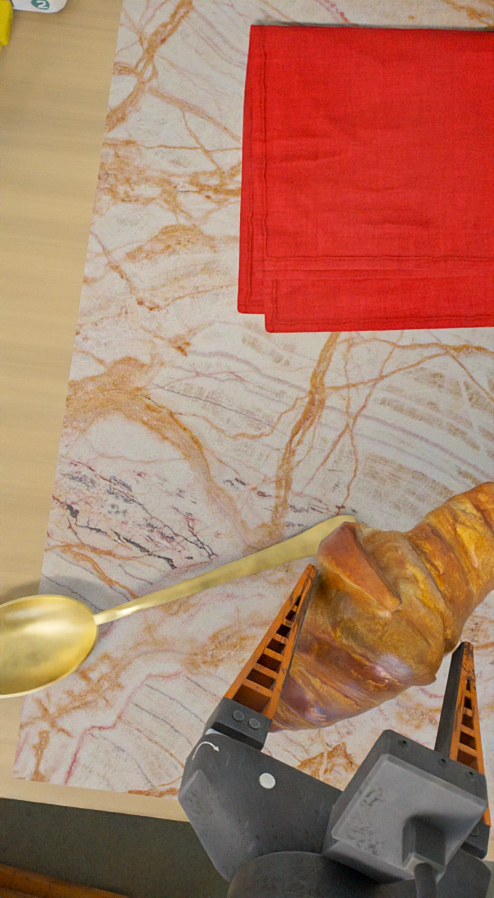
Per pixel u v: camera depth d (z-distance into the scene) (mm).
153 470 756
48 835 1519
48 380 762
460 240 763
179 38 780
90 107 777
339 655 549
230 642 746
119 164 773
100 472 756
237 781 456
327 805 464
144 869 1516
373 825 401
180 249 768
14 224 770
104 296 765
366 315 762
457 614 559
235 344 762
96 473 755
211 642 746
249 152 772
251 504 754
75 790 740
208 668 745
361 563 541
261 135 769
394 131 770
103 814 1522
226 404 759
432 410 759
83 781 739
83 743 741
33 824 1521
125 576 750
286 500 754
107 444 757
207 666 745
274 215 765
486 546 560
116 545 752
